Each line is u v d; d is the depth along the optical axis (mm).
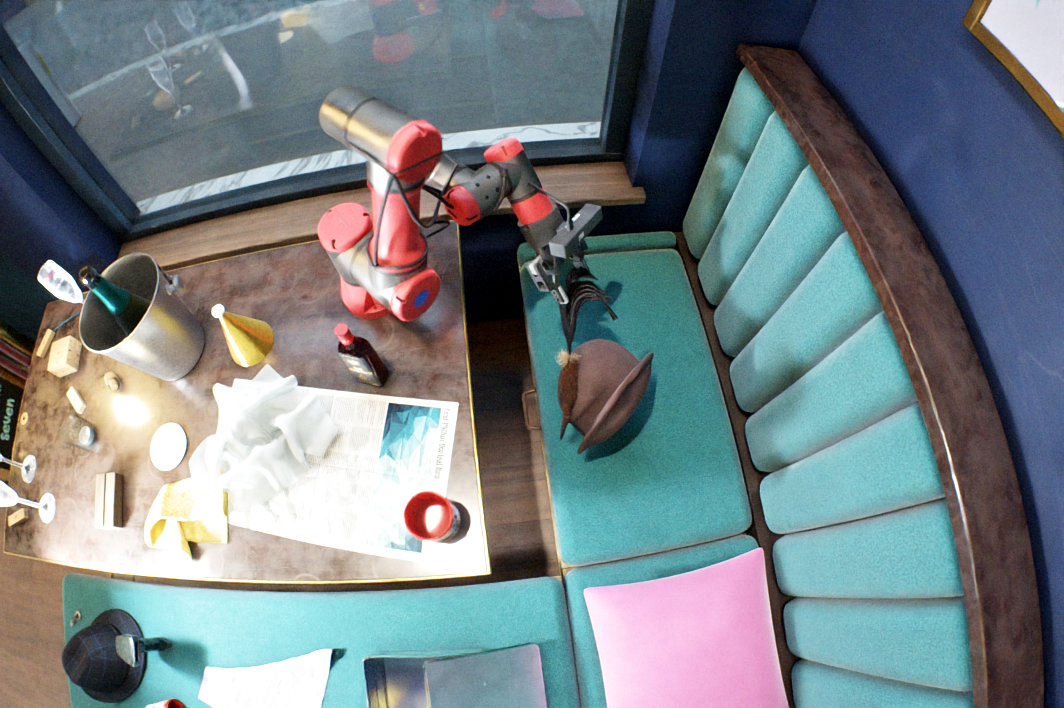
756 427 981
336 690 830
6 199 726
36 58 567
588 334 1179
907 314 521
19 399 1322
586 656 878
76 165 852
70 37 573
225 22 700
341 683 838
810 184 687
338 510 734
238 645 855
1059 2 221
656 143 1036
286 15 730
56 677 1059
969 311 516
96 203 969
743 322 1003
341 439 784
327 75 884
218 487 738
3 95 571
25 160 702
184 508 710
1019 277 416
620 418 854
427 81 951
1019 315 424
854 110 682
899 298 531
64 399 800
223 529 708
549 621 908
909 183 597
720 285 1106
